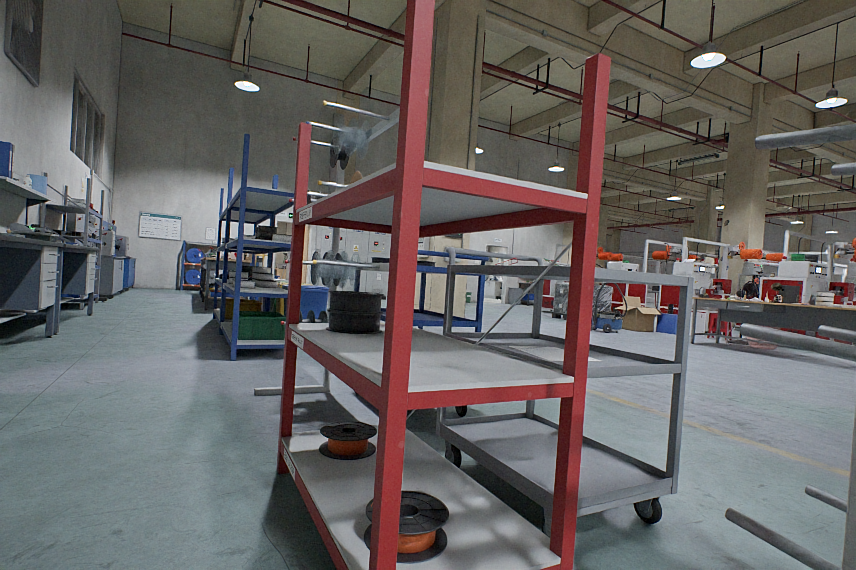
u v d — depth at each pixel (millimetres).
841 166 781
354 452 1561
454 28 7808
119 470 1640
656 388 3700
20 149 5222
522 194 957
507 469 1480
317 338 1373
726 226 12701
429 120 8171
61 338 4086
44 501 1403
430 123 8179
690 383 4011
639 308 8909
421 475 1446
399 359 841
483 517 1215
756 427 2764
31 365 3052
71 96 7182
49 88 6104
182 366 3325
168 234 11932
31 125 5523
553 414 2742
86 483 1531
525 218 1257
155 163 11739
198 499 1477
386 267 2091
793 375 4848
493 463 1547
